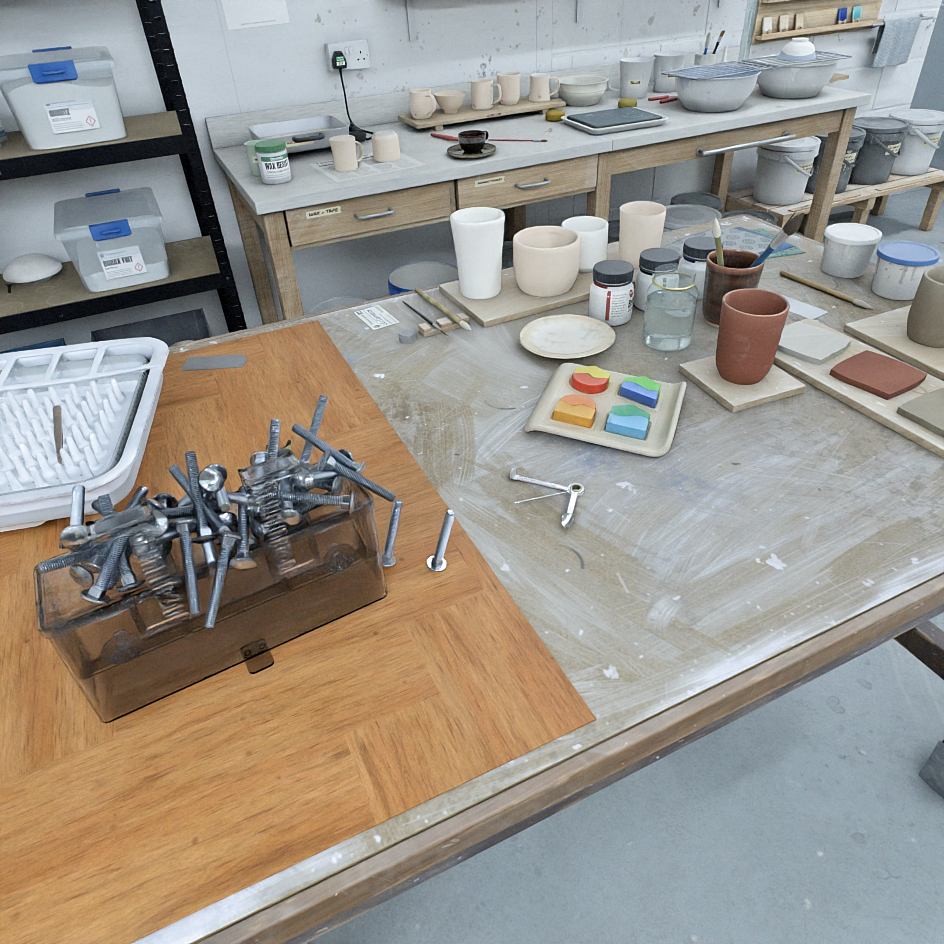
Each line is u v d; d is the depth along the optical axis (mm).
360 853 515
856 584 698
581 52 2921
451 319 1213
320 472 627
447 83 2753
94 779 569
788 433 904
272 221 2058
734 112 2590
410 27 2581
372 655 654
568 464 873
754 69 2619
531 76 2709
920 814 1404
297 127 2488
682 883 1323
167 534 565
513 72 2717
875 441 882
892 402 928
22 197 2360
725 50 3055
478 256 1191
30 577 756
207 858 515
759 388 970
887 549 733
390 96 2669
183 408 1017
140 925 482
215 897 494
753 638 651
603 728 586
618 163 2464
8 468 847
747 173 3634
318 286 2968
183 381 1080
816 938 1243
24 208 2379
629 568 729
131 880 506
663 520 784
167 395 1048
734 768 1497
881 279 1193
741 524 773
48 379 961
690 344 1103
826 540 748
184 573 564
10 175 1952
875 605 677
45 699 632
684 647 647
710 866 1345
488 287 1231
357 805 542
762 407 954
